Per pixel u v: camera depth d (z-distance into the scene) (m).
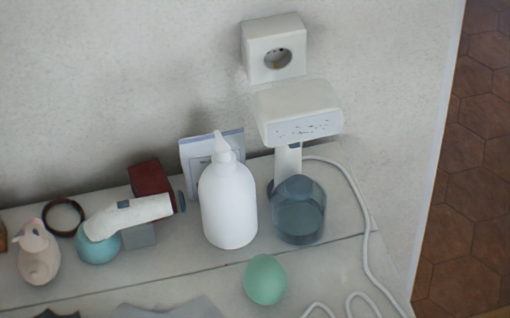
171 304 1.100
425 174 1.457
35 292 1.117
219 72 1.166
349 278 1.120
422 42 1.224
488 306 1.926
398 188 1.466
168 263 1.148
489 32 2.654
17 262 1.154
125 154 1.233
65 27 1.044
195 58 1.136
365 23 1.169
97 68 1.104
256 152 1.302
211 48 1.131
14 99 1.104
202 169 1.168
